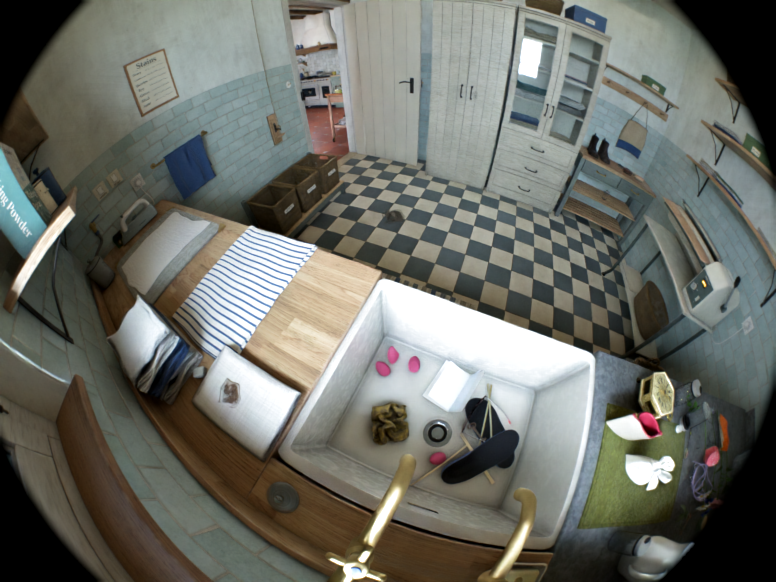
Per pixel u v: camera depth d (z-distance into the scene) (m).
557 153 1.669
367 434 0.655
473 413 0.668
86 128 0.426
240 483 0.325
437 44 1.394
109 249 0.830
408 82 1.912
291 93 1.648
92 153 0.531
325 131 3.836
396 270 1.785
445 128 2.054
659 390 0.284
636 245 1.578
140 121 0.720
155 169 0.960
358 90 2.283
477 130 1.919
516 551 0.141
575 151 1.541
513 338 0.527
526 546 0.223
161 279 0.651
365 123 2.620
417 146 2.534
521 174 2.033
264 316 0.558
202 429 0.386
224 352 0.475
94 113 0.427
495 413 0.659
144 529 0.080
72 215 0.185
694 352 0.606
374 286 0.615
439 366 0.778
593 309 1.470
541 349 0.506
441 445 0.619
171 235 0.803
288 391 0.425
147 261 0.719
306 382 0.464
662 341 0.975
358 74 2.108
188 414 0.403
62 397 0.142
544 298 1.570
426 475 0.558
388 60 1.835
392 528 0.284
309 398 0.457
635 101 0.969
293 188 1.756
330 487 0.346
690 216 0.697
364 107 2.441
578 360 0.464
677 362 0.747
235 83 1.151
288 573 0.165
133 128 0.701
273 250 0.696
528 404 0.663
